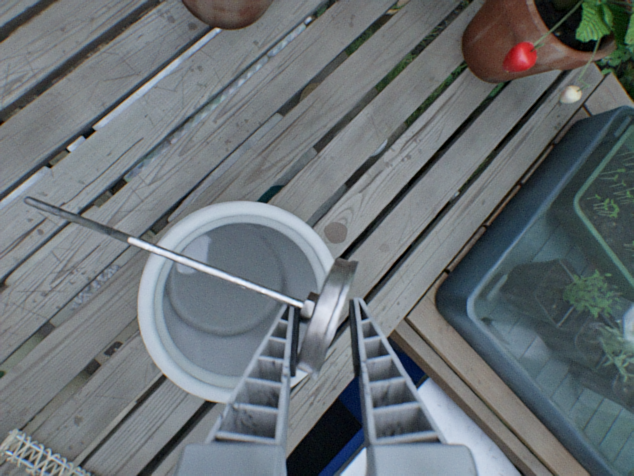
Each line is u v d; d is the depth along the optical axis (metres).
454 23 0.567
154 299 0.248
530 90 0.602
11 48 0.412
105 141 0.435
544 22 0.459
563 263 0.501
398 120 0.537
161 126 0.452
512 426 0.577
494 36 0.491
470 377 0.559
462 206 0.563
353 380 1.124
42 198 0.416
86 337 0.424
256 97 0.483
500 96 0.586
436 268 0.549
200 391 0.250
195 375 0.257
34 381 0.410
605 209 0.531
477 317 0.476
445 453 0.099
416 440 0.106
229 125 0.473
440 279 0.549
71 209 0.424
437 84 0.556
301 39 0.501
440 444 0.102
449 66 0.562
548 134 0.611
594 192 0.548
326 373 0.500
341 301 0.130
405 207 0.537
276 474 0.096
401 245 0.533
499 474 0.737
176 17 0.459
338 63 1.072
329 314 0.130
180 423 0.449
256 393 0.125
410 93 0.543
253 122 0.481
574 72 0.629
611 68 1.629
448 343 0.550
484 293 0.479
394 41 0.538
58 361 0.416
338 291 0.133
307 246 0.281
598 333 0.524
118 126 0.439
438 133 0.554
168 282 0.440
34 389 0.409
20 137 0.412
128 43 0.444
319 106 0.506
